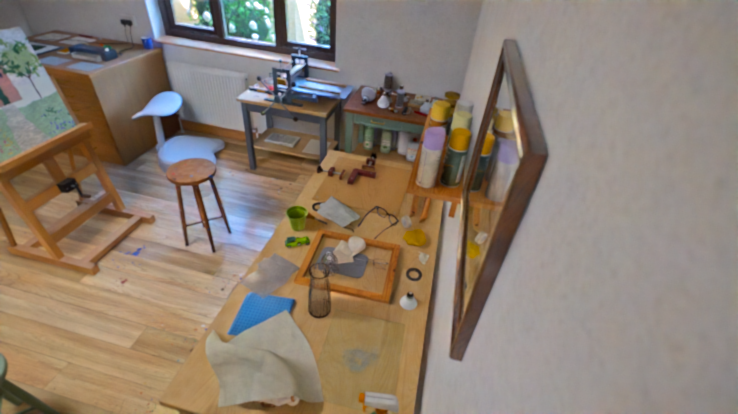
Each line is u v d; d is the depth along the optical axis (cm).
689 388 14.5
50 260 244.9
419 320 130.4
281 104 298.9
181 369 110.0
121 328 215.6
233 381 105.4
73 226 250.2
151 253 262.4
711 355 13.8
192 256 263.3
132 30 354.2
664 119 19.8
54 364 196.3
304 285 137.8
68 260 243.3
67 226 246.3
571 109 34.5
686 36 19.4
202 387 106.5
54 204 294.4
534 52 56.1
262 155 377.8
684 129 18.0
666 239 17.6
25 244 251.7
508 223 43.8
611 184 24.0
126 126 335.3
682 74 19.0
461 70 305.7
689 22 19.4
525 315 35.2
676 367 15.3
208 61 354.6
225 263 260.7
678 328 15.7
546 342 29.0
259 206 313.1
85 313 221.3
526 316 34.9
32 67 215.8
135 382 192.5
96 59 308.5
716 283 14.2
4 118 204.9
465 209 90.1
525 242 40.2
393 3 288.4
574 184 30.1
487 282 50.1
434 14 286.2
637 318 18.5
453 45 296.0
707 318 14.3
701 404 13.8
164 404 102.9
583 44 35.0
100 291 234.1
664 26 21.7
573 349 24.4
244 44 352.0
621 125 24.3
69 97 309.3
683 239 16.5
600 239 23.9
